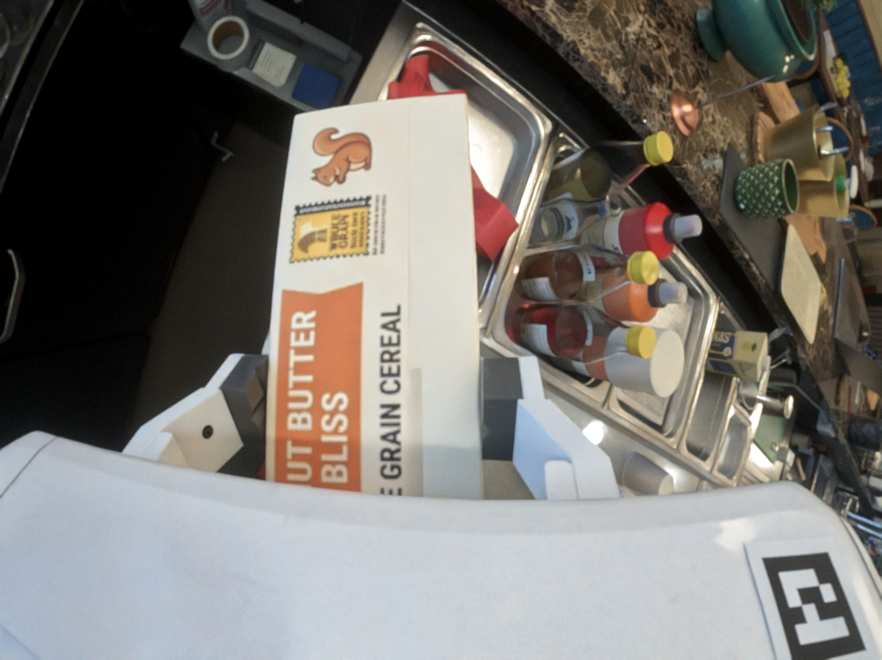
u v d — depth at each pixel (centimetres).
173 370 129.2
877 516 171.0
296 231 10.9
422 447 9.6
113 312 86.5
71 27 37.0
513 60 52.5
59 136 44.9
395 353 10.0
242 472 141.5
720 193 55.9
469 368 9.9
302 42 76.4
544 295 58.0
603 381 63.4
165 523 5.0
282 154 135.8
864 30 168.5
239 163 130.5
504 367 9.3
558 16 42.2
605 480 6.3
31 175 41.4
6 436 49.5
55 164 46.5
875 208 286.7
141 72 60.8
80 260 64.1
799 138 50.1
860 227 206.0
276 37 74.2
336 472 9.6
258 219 135.4
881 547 149.3
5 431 49.0
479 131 58.0
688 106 48.6
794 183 48.7
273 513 5.3
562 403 77.4
